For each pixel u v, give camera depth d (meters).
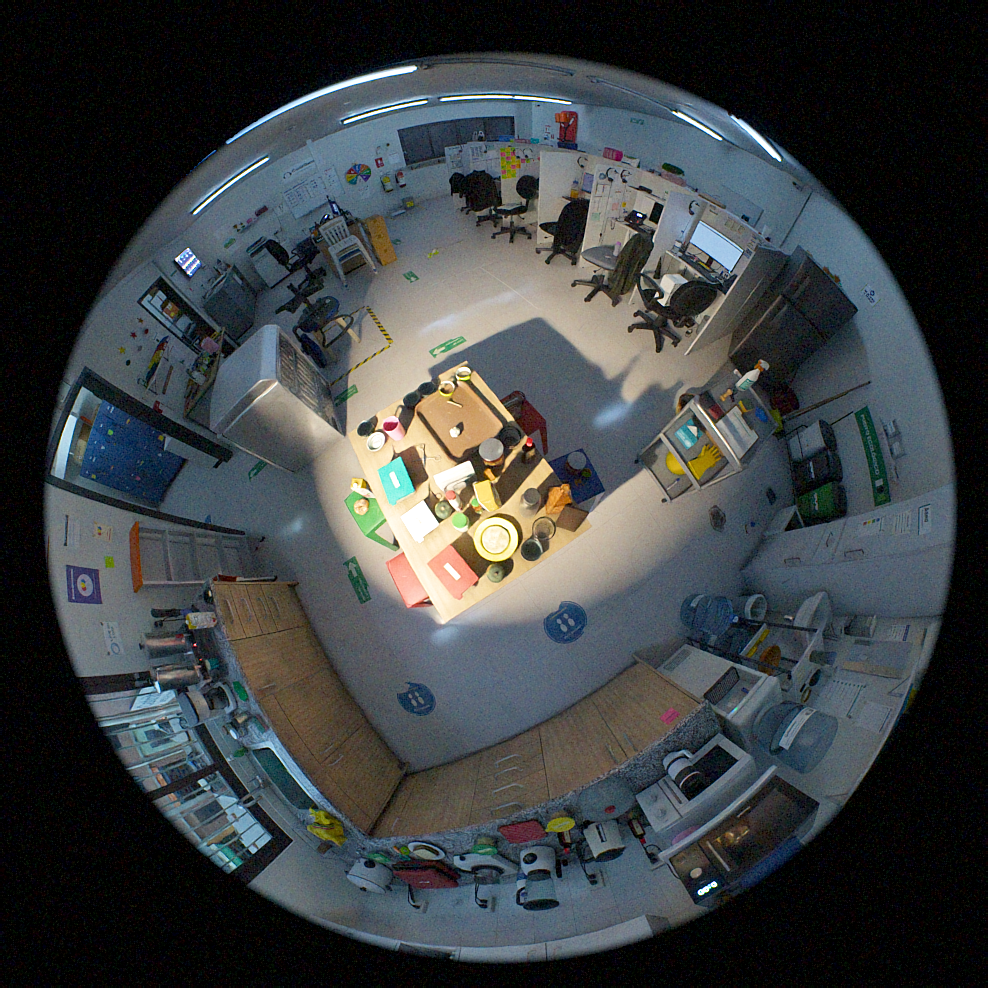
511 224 2.440
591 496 1.388
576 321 2.199
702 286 1.218
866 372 0.635
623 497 1.830
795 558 1.073
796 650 0.880
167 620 0.683
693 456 1.360
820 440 1.277
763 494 1.771
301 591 1.781
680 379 2.030
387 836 0.652
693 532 1.749
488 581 1.039
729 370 2.057
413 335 2.240
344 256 2.120
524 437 1.155
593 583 1.720
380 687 1.614
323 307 1.734
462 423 1.179
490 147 1.597
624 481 1.853
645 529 1.775
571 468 1.335
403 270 2.561
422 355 2.172
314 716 1.101
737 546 1.699
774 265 0.937
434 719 1.554
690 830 0.342
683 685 1.170
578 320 2.201
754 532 1.709
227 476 2.063
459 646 1.671
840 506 1.061
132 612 0.468
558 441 1.935
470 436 1.163
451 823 0.729
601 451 1.907
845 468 1.104
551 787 0.802
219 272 1.887
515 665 1.629
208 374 1.404
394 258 2.610
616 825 0.552
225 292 1.815
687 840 0.268
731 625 1.569
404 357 2.181
